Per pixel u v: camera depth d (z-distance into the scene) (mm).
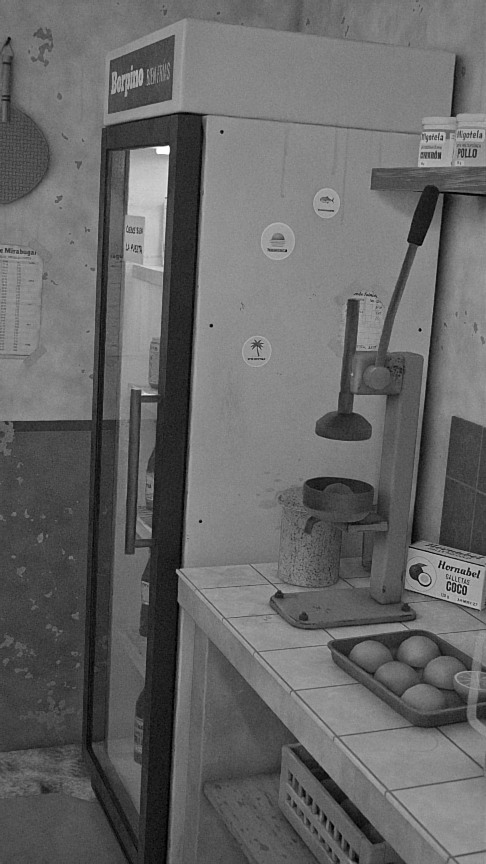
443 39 2321
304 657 1766
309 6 2943
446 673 1669
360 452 2342
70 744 3231
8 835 2752
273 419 2252
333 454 2320
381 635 1801
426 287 2314
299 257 2196
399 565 1977
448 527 2329
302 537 2077
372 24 2614
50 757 3149
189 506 2227
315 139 2154
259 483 2272
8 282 2880
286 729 2236
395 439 1922
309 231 2192
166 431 2173
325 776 2110
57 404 3000
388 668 1653
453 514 2310
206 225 2112
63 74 2818
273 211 2155
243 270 2159
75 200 2898
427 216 1798
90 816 2863
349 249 2232
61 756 3161
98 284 2645
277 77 2099
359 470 2351
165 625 2264
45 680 3160
